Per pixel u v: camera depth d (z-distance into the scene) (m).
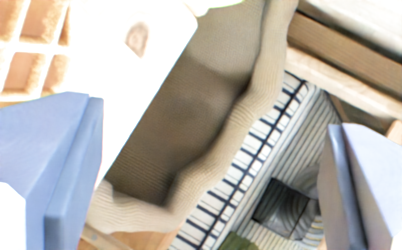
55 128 0.100
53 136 0.097
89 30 0.362
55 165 0.094
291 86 1.395
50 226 0.090
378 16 1.239
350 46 1.331
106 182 0.825
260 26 0.998
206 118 1.049
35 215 0.085
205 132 1.048
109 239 1.292
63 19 0.317
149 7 0.391
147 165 1.022
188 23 0.427
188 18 0.425
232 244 1.402
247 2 0.992
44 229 0.091
